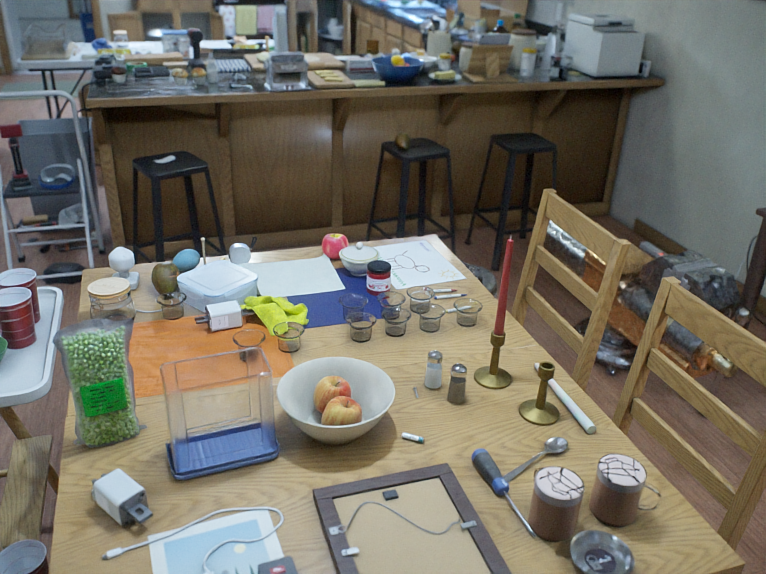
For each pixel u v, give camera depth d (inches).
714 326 58.45
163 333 67.37
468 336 68.80
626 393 68.48
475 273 108.38
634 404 68.09
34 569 51.37
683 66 149.49
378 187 157.73
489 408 58.86
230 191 147.50
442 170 160.29
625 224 174.51
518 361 65.23
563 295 140.87
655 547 46.28
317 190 153.64
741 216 139.15
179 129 138.95
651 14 156.97
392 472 51.74
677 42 150.34
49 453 75.91
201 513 47.61
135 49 201.68
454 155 159.83
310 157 149.75
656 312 64.58
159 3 285.32
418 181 160.07
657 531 47.51
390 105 149.87
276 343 66.49
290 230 156.01
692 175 150.68
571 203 175.71
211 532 46.17
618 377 116.18
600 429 56.89
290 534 46.27
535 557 45.26
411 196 161.27
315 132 147.59
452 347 66.96
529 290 87.36
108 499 45.97
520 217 172.41
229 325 68.02
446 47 157.71
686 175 152.40
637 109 165.25
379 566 43.59
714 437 103.34
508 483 51.12
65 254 149.73
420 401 59.39
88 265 145.56
